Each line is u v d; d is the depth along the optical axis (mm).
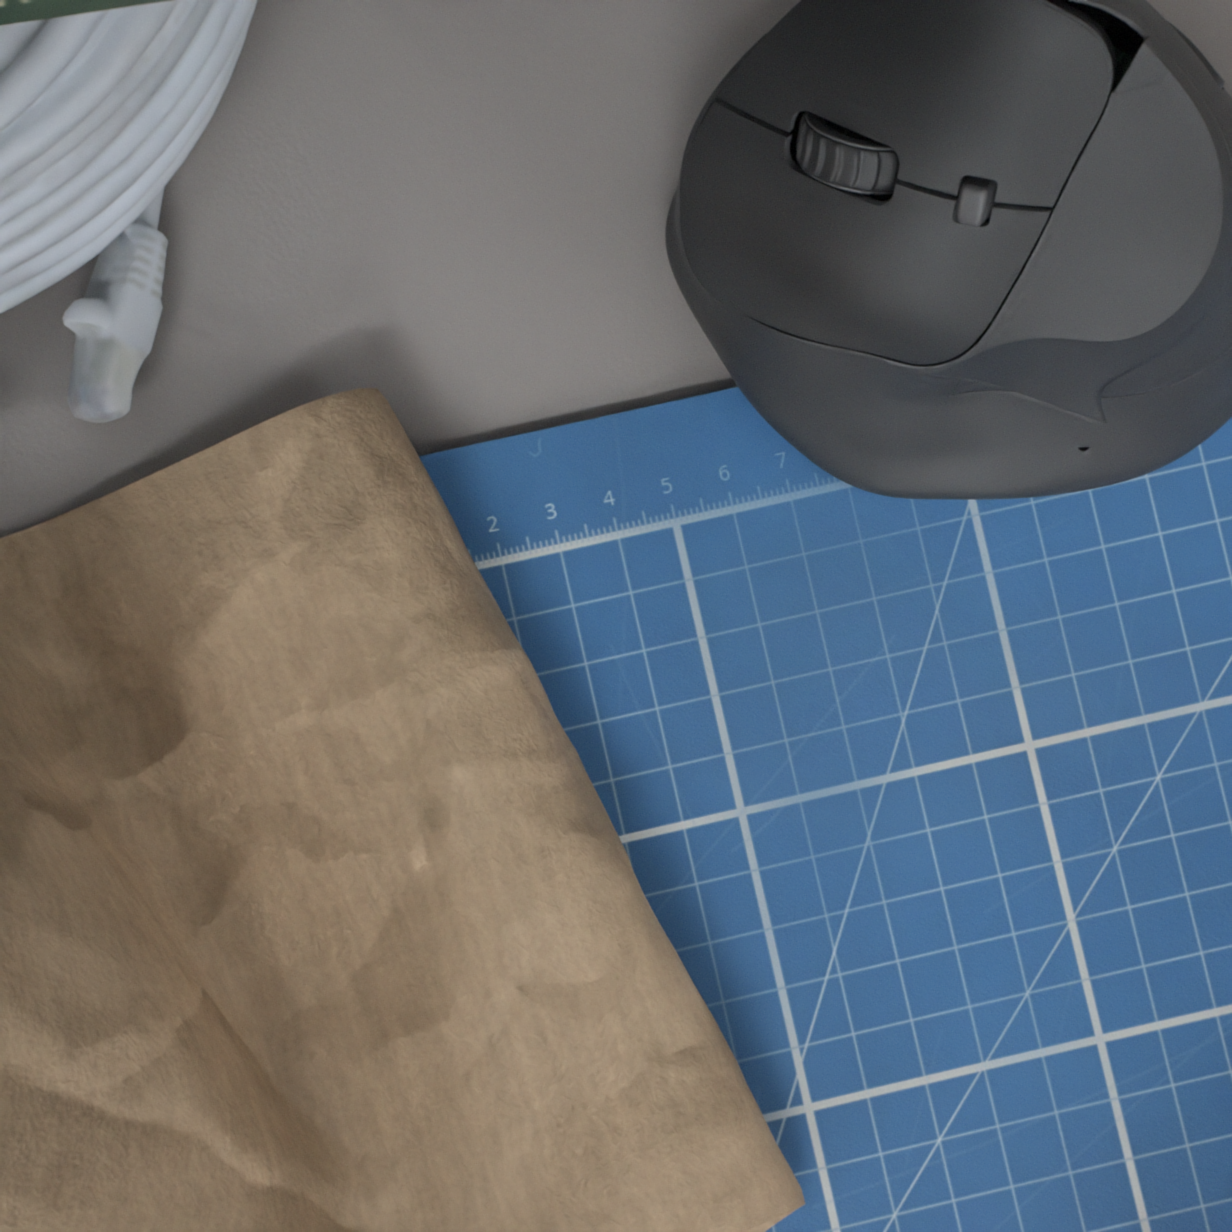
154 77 358
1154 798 392
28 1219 330
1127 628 394
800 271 362
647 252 399
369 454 376
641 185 400
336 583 373
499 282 398
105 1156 337
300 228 397
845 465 385
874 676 392
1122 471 387
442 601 372
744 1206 366
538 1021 368
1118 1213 387
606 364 397
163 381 394
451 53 400
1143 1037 389
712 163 366
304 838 380
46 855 343
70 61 340
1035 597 394
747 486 393
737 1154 367
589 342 397
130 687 386
